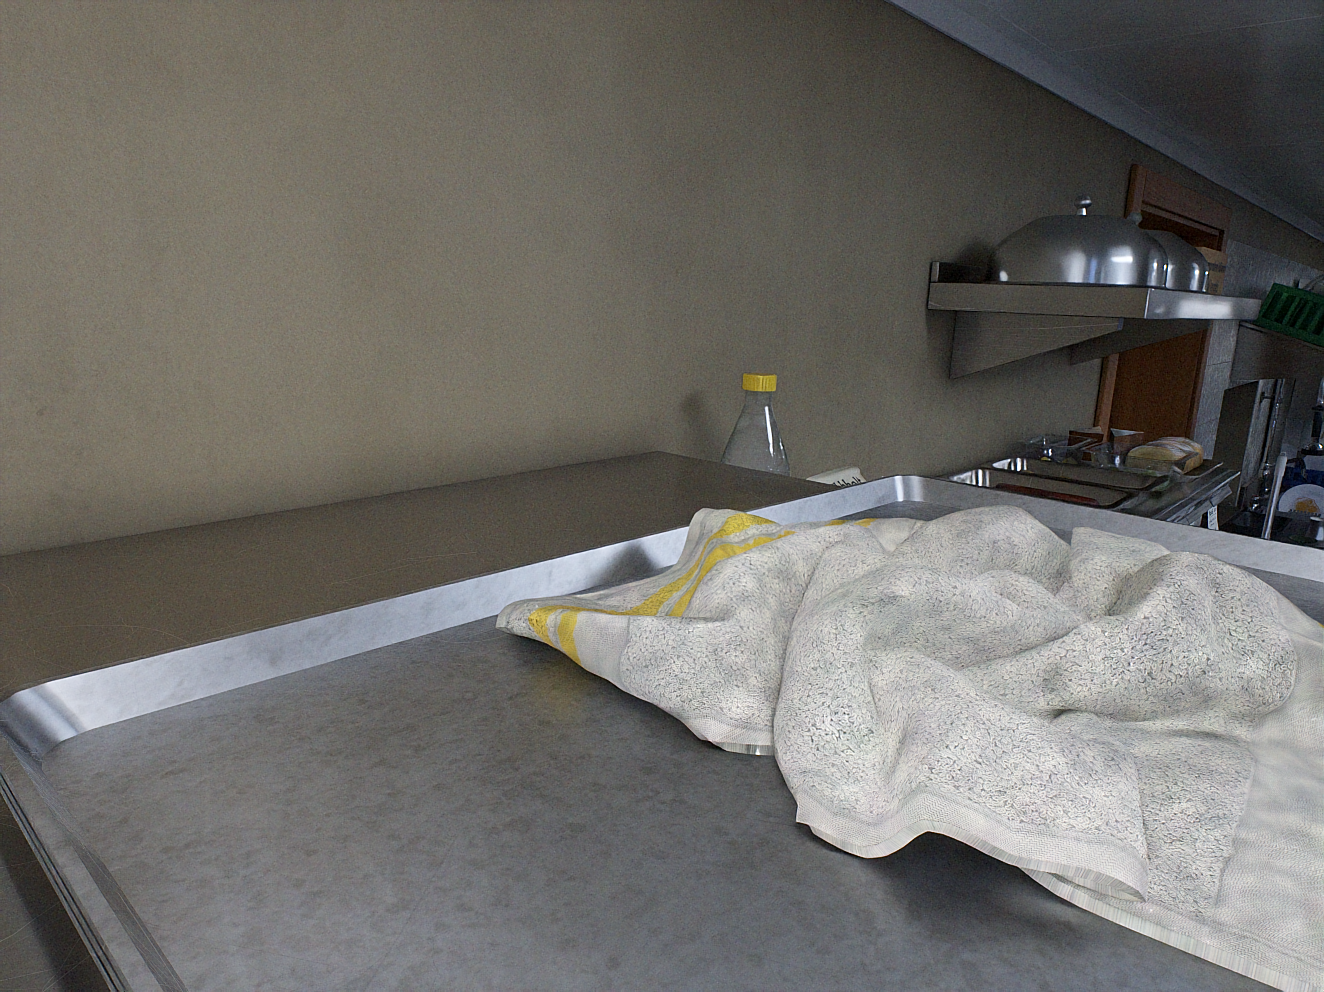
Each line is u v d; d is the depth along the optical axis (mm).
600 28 777
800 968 204
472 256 719
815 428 1160
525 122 735
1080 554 388
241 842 242
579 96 773
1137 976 206
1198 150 2284
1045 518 624
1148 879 234
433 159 678
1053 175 1625
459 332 723
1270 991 203
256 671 339
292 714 314
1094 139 1753
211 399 587
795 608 366
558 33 744
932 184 1283
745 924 218
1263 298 3459
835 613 296
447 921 215
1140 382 2894
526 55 724
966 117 1326
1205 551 558
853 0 1055
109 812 253
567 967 202
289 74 588
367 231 648
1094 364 2008
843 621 289
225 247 577
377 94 636
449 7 666
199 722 306
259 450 617
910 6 1142
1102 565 369
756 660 327
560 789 273
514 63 717
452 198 696
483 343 742
